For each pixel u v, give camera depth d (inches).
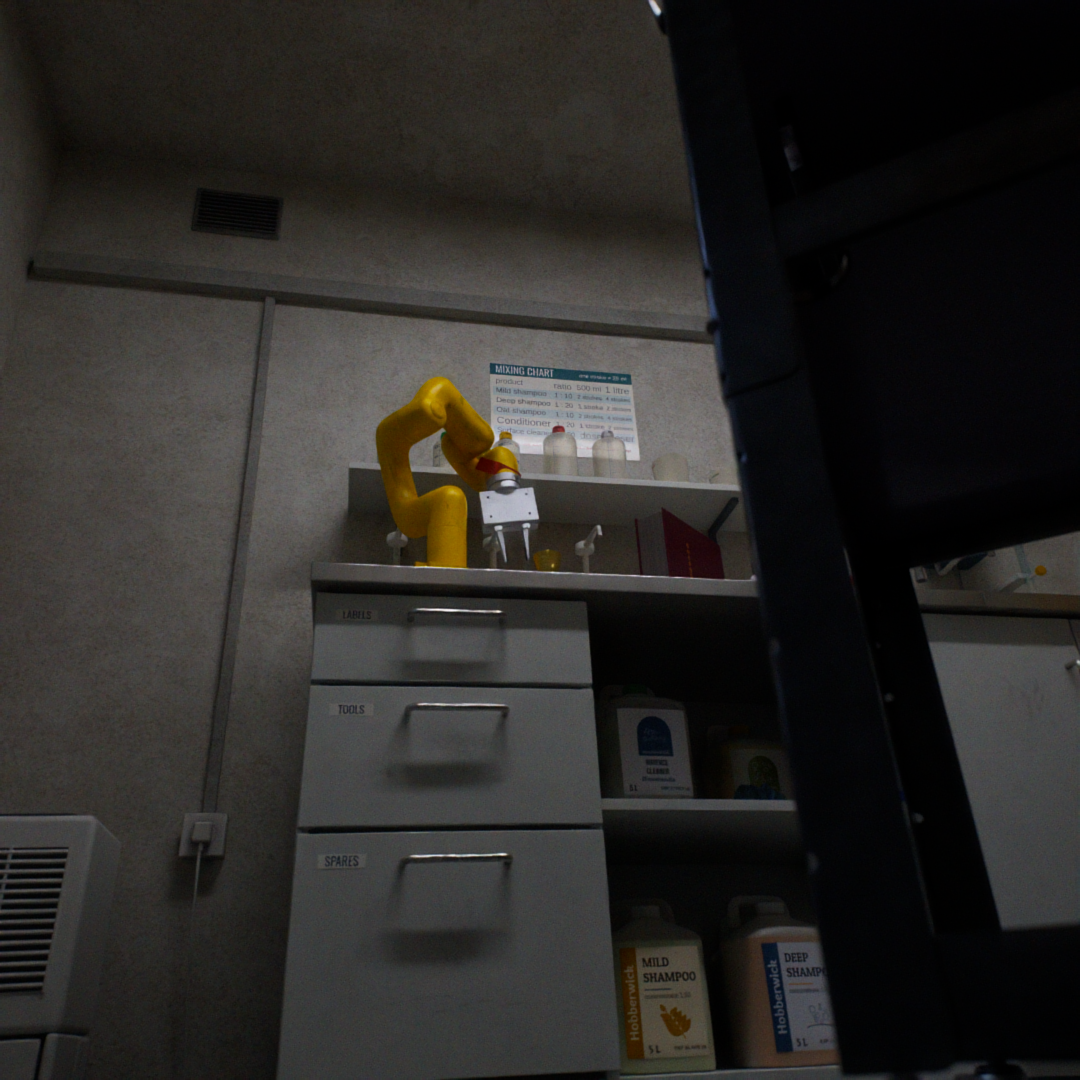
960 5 37.40
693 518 98.61
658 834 70.18
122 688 82.42
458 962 54.84
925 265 28.27
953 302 29.75
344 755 59.11
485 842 58.18
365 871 56.21
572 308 110.45
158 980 72.77
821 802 19.60
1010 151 23.89
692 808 63.33
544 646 64.97
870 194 25.32
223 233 107.83
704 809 63.45
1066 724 69.57
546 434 103.15
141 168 110.37
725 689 86.82
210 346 100.62
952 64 39.64
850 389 33.47
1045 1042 16.50
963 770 66.34
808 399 23.60
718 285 26.27
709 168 28.23
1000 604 72.33
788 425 23.55
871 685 20.09
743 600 69.17
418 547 93.86
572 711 63.13
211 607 87.19
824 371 32.49
